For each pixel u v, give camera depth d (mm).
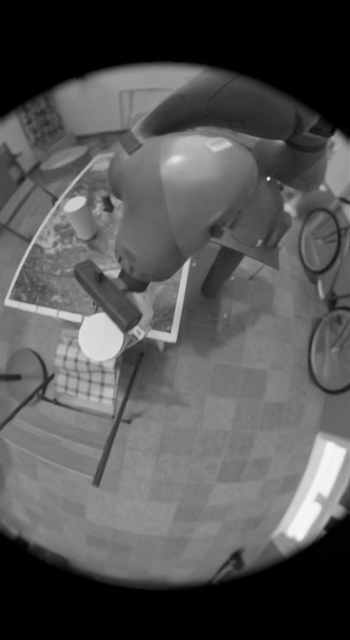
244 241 601
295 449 1034
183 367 1192
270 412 1120
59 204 626
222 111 84
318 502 674
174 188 122
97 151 1893
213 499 944
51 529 742
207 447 1062
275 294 1343
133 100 1335
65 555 617
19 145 1172
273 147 254
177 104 85
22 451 967
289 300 1337
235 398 1149
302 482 931
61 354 688
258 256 605
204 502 937
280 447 1047
